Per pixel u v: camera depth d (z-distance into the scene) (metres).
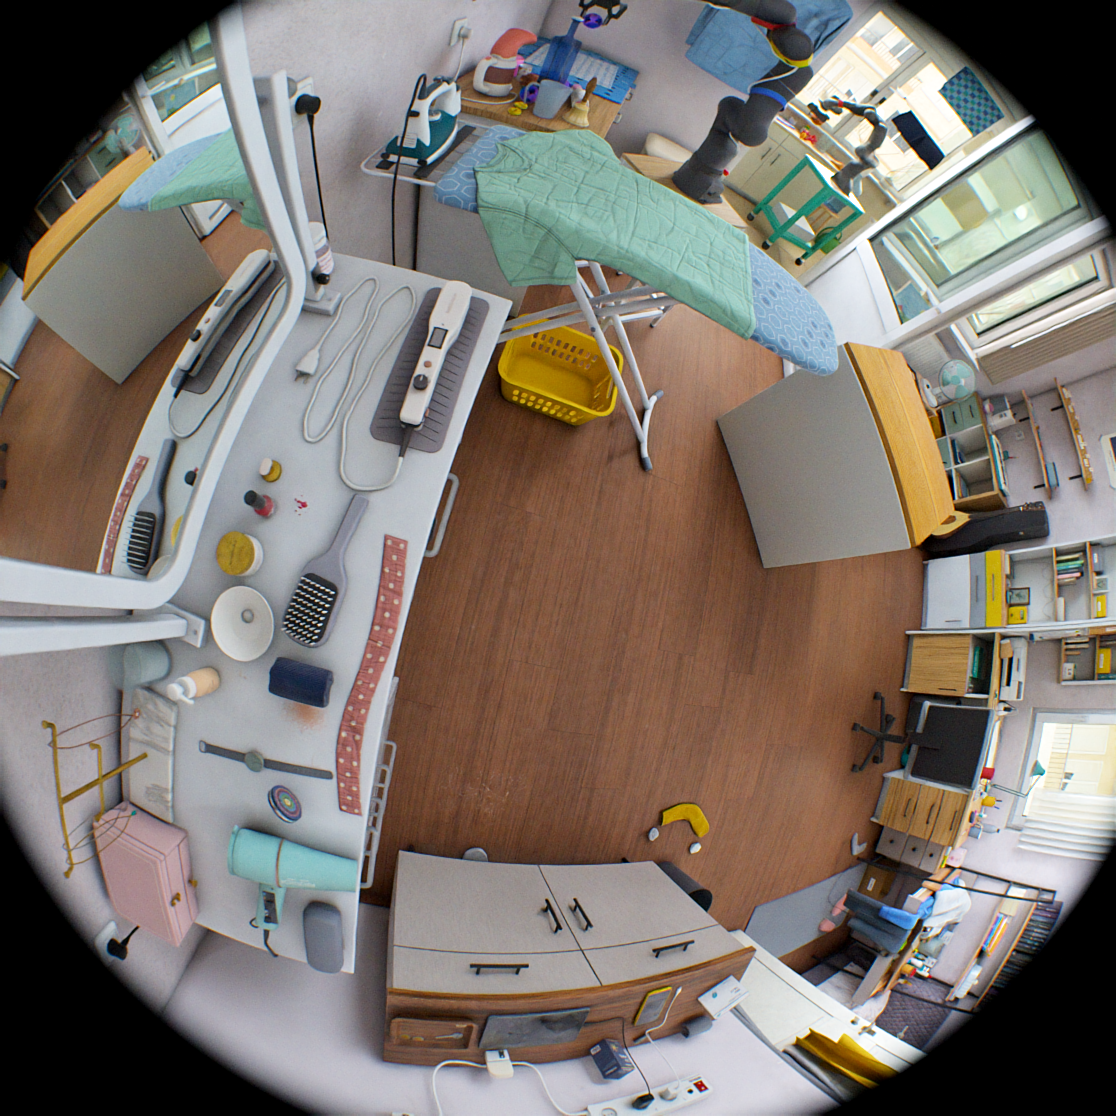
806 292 0.894
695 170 0.914
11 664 0.137
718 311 0.728
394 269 0.613
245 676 0.449
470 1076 0.352
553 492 1.478
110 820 0.229
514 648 1.345
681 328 1.844
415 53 0.433
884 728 1.848
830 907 1.698
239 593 0.454
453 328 0.584
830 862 1.732
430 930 0.657
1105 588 0.960
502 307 0.672
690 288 0.701
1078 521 1.272
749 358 1.988
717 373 1.871
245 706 0.441
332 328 0.563
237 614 0.456
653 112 1.221
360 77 0.368
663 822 1.391
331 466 0.539
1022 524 1.628
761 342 0.785
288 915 0.378
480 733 1.259
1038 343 1.194
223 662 0.439
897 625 2.178
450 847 1.144
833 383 1.182
